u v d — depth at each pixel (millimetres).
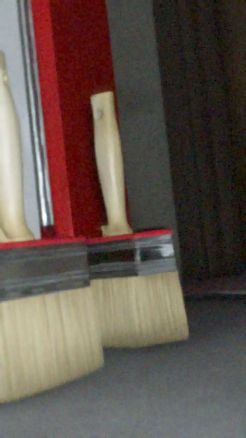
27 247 484
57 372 493
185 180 1727
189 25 1747
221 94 1759
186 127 1721
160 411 390
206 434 333
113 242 651
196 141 1722
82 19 1015
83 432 363
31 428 384
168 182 1778
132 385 473
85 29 1021
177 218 1746
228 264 1719
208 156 1738
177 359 559
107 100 676
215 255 1719
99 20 1077
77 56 982
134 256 629
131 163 1851
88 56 1020
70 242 523
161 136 1787
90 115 1000
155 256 634
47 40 915
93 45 1043
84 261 533
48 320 493
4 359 454
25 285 478
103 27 1090
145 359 577
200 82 1748
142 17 1812
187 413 378
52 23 919
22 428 387
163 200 1789
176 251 1769
